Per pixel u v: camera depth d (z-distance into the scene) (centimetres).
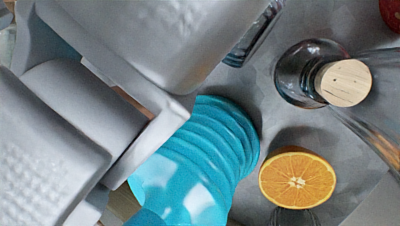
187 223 8.5
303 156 11.3
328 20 10.0
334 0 9.3
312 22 10.5
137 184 9.9
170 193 8.1
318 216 15.2
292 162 11.9
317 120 12.6
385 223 23.8
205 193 7.3
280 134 14.6
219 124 11.8
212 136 10.8
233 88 15.3
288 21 11.3
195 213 7.9
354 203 12.8
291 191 12.6
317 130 12.8
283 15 11.3
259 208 18.7
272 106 14.1
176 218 7.9
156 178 8.4
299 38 11.3
